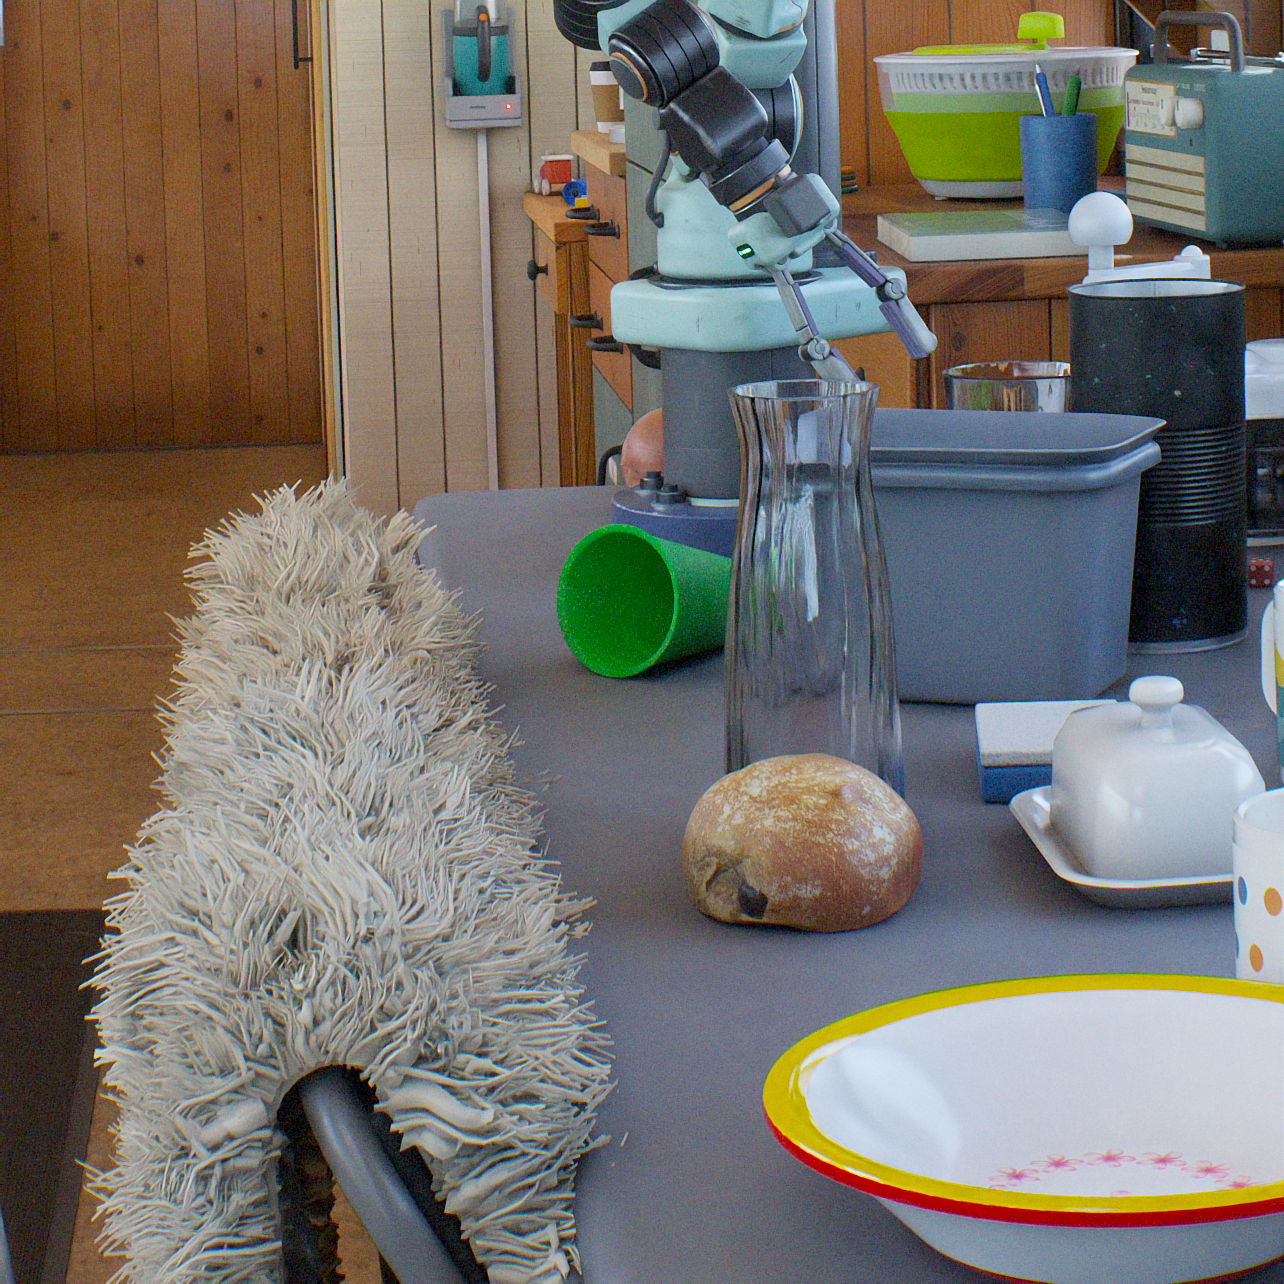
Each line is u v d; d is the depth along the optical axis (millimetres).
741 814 1334
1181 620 1817
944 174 3169
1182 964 1249
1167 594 1816
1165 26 2775
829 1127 977
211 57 7926
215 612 1789
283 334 7959
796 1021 1203
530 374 5831
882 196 3288
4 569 6362
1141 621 1820
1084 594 1677
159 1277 1041
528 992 1085
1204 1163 1018
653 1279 958
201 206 7933
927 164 3183
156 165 7921
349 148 5791
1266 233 2583
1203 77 2594
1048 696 1685
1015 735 1535
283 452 7850
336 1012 1055
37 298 7903
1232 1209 877
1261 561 1994
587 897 1381
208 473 7547
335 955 1048
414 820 1250
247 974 1070
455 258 5813
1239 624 1838
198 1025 1055
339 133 5789
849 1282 950
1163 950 1269
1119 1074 1060
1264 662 1566
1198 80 2600
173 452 7892
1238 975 1111
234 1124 1045
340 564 1731
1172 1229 890
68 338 7912
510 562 2179
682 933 1323
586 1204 1034
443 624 1787
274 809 1240
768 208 1767
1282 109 2581
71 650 5569
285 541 1803
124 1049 1108
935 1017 1067
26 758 4794
